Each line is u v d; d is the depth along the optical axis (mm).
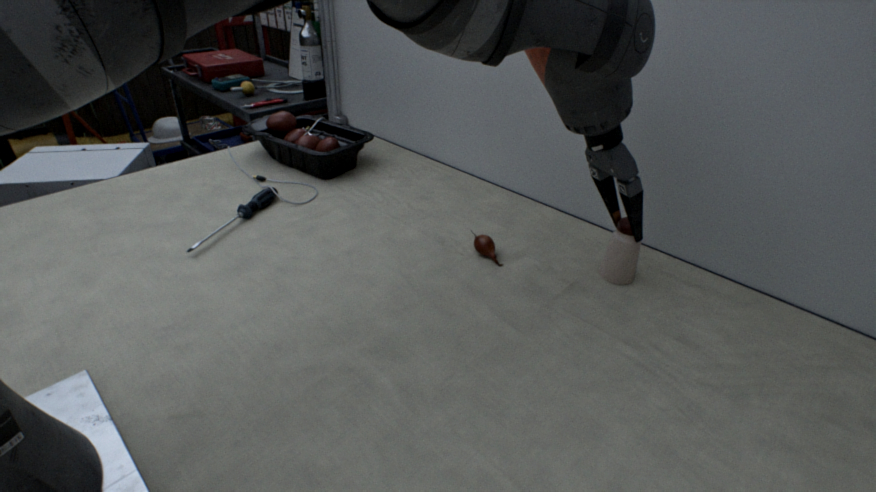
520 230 963
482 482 508
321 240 911
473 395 607
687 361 666
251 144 1328
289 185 1111
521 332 708
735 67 716
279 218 978
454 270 839
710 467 528
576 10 492
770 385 632
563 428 568
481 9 457
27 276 790
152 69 3539
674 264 873
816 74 651
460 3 442
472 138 1146
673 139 820
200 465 514
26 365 626
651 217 901
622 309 760
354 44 1324
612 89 604
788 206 734
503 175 1120
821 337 715
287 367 638
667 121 815
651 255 897
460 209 1033
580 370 647
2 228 917
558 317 739
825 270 730
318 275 815
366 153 1292
